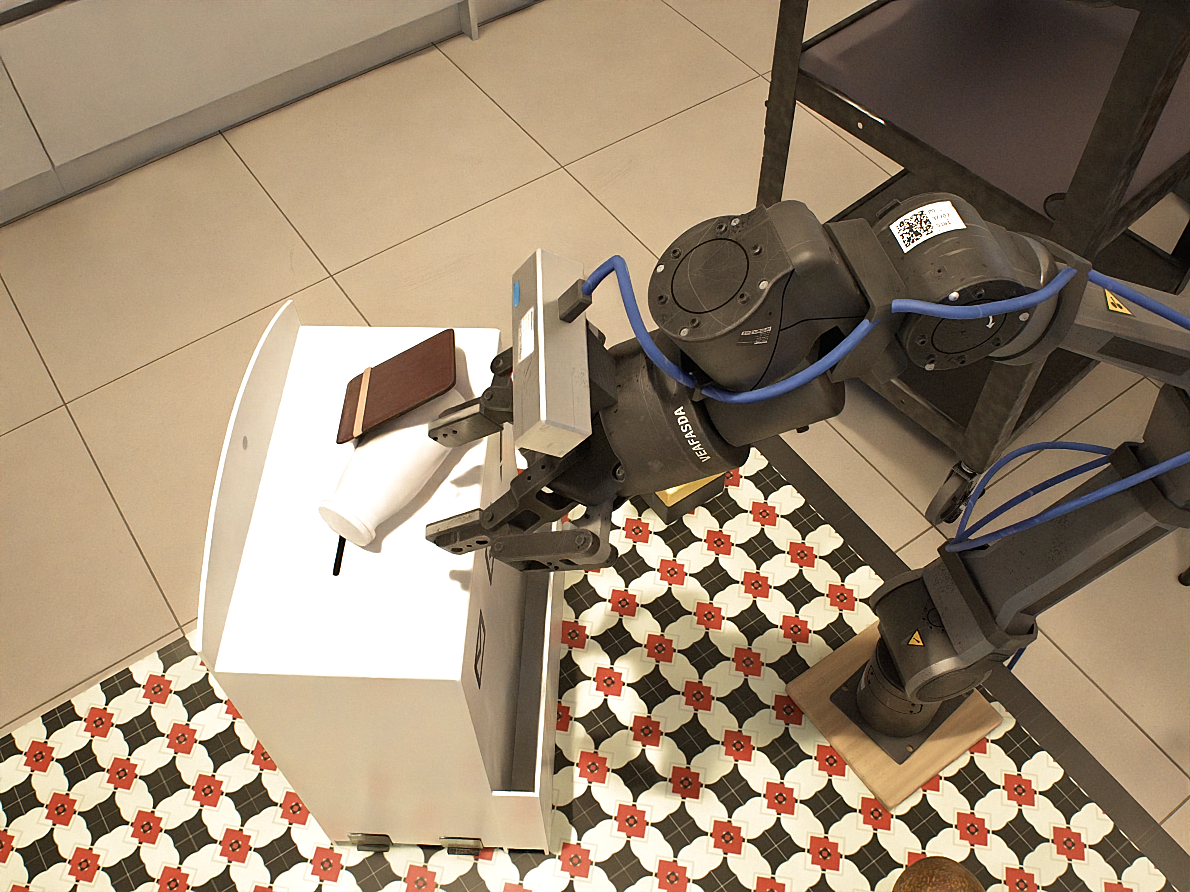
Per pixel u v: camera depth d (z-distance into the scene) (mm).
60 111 2363
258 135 2685
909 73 1709
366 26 2675
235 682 610
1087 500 609
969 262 452
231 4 2431
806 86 1704
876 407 2172
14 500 2072
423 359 677
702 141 2645
